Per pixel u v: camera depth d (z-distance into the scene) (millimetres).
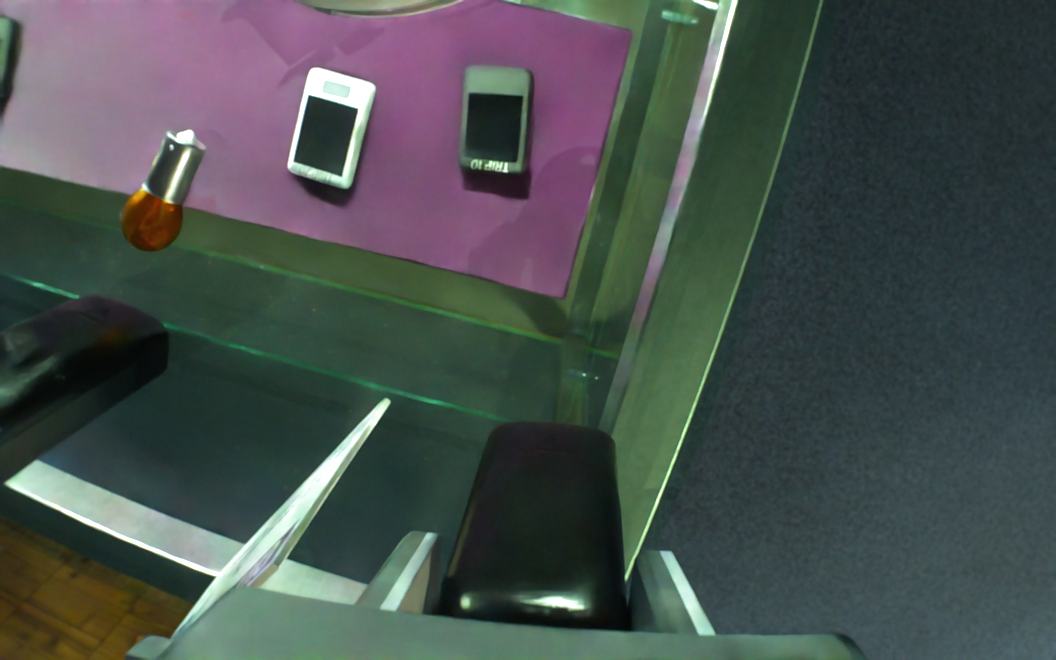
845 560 1370
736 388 1248
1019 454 1230
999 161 1028
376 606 100
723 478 1323
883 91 1019
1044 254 1074
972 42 961
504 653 72
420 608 121
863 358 1197
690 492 1342
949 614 1406
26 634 1226
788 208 1116
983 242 1085
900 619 1422
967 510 1293
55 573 1436
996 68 969
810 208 1110
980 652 1448
